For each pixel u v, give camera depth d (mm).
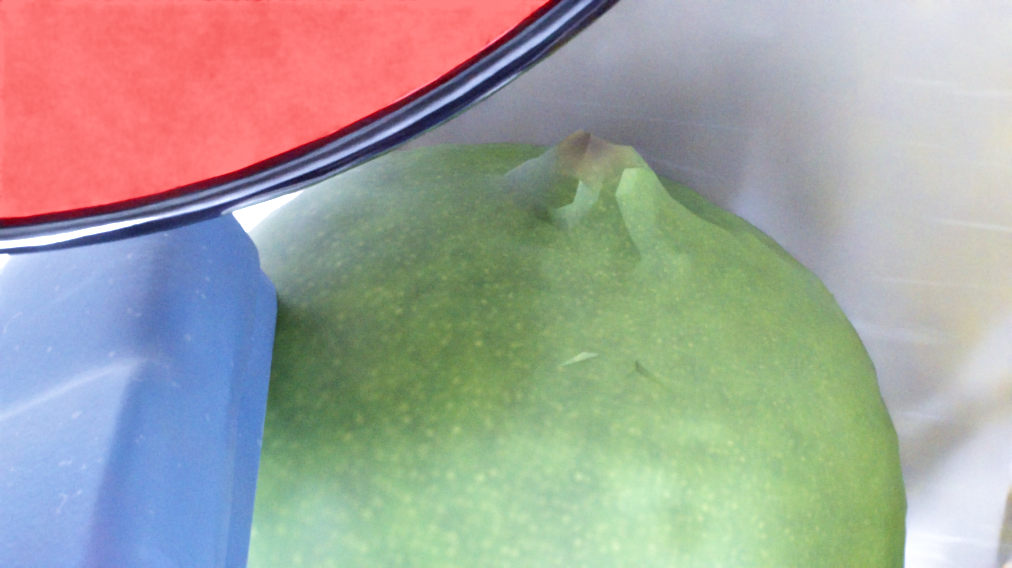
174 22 105
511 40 83
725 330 127
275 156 89
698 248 132
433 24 91
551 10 82
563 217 128
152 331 111
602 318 124
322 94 93
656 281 128
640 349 123
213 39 103
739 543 122
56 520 97
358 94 90
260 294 124
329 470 121
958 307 169
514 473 119
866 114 159
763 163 162
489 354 122
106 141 97
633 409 121
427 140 165
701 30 156
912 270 167
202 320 114
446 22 91
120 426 101
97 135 98
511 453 119
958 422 176
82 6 109
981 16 152
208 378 111
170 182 91
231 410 112
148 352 109
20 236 92
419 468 120
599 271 127
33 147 98
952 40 154
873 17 153
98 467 99
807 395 128
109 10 108
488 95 85
